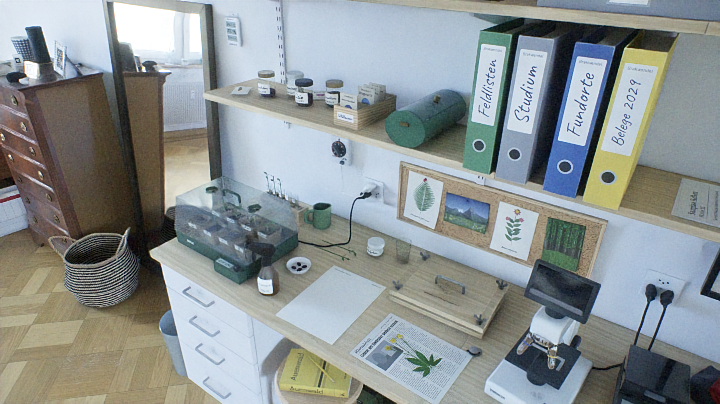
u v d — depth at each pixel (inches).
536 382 44.36
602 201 38.58
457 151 48.50
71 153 96.93
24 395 80.04
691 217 37.11
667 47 35.90
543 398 43.28
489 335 52.79
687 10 31.74
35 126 90.80
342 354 50.10
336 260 64.72
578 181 39.07
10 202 121.10
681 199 39.70
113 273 95.56
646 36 42.26
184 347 75.32
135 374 84.17
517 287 60.17
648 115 34.38
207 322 66.61
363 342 51.56
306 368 61.51
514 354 43.95
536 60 37.26
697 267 47.34
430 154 47.77
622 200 39.73
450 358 49.74
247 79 75.24
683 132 43.50
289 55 68.02
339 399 59.03
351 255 65.79
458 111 52.48
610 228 50.89
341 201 73.67
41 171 97.49
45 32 109.12
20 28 115.96
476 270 63.16
